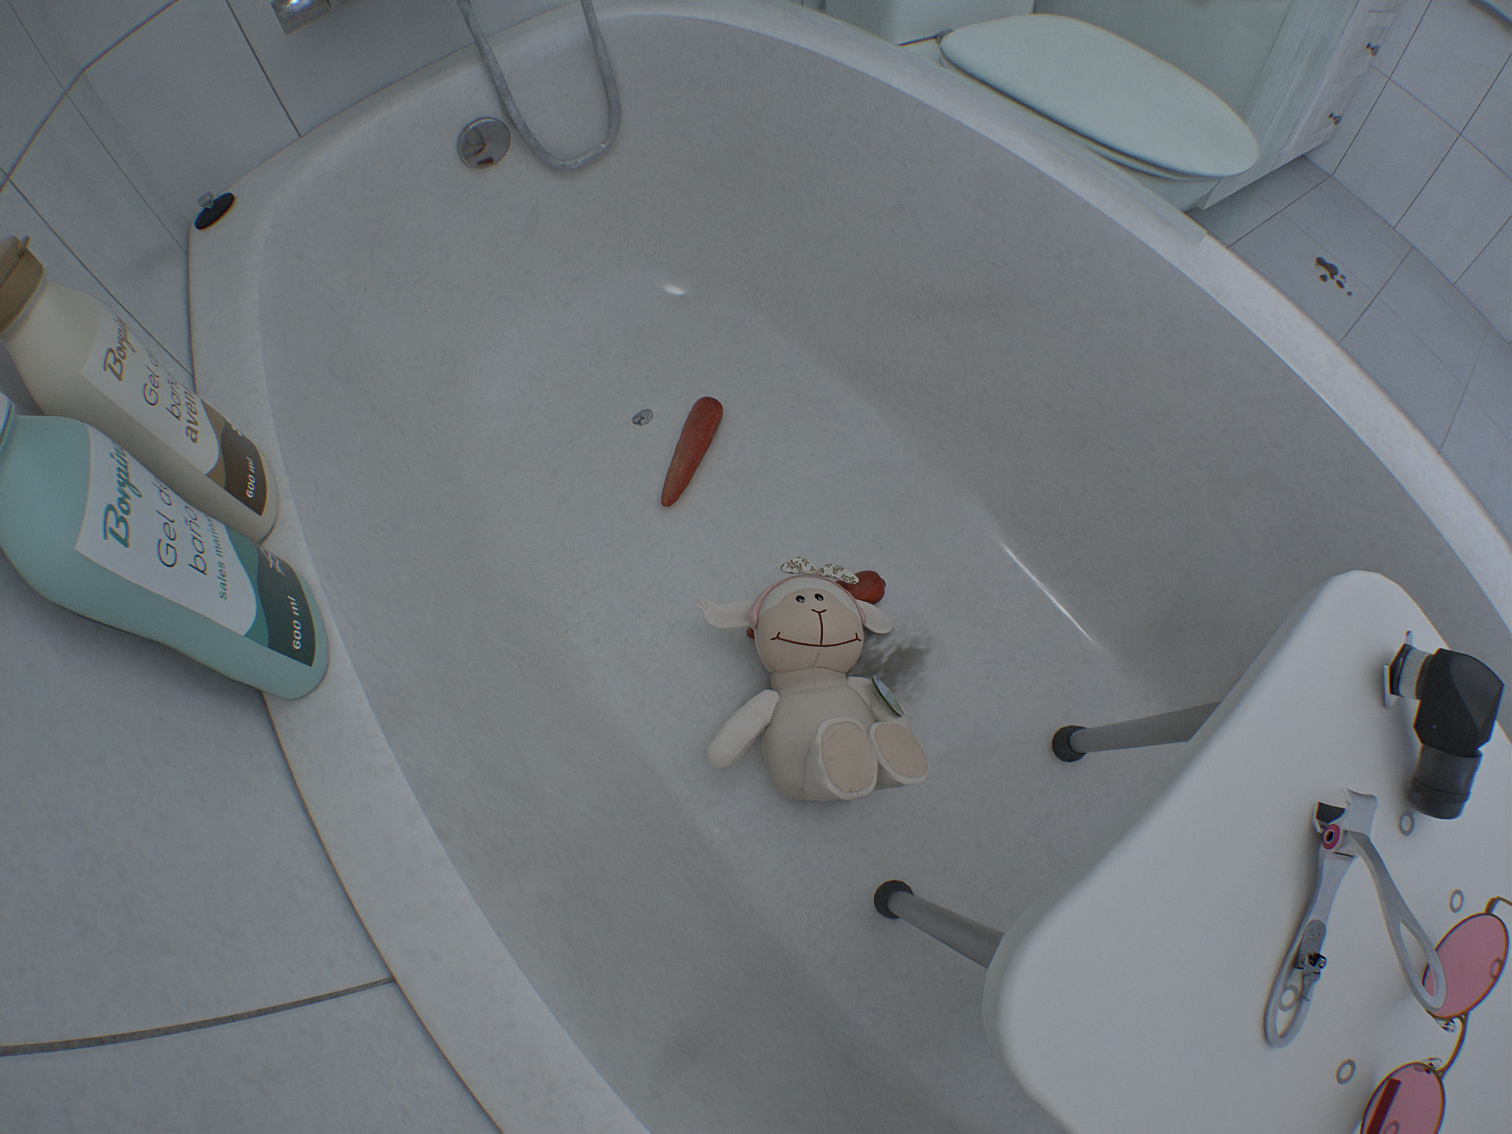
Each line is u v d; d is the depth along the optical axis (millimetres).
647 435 835
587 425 841
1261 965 193
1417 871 200
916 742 567
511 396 844
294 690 278
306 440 408
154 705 202
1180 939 201
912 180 569
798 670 628
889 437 821
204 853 183
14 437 119
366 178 571
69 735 142
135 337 223
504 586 690
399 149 578
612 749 637
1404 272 1245
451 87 565
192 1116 95
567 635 721
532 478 810
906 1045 557
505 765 408
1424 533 342
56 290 161
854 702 626
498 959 248
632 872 471
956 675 716
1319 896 194
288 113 502
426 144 595
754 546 777
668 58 637
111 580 159
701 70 638
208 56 378
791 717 606
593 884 394
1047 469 671
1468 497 335
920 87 495
